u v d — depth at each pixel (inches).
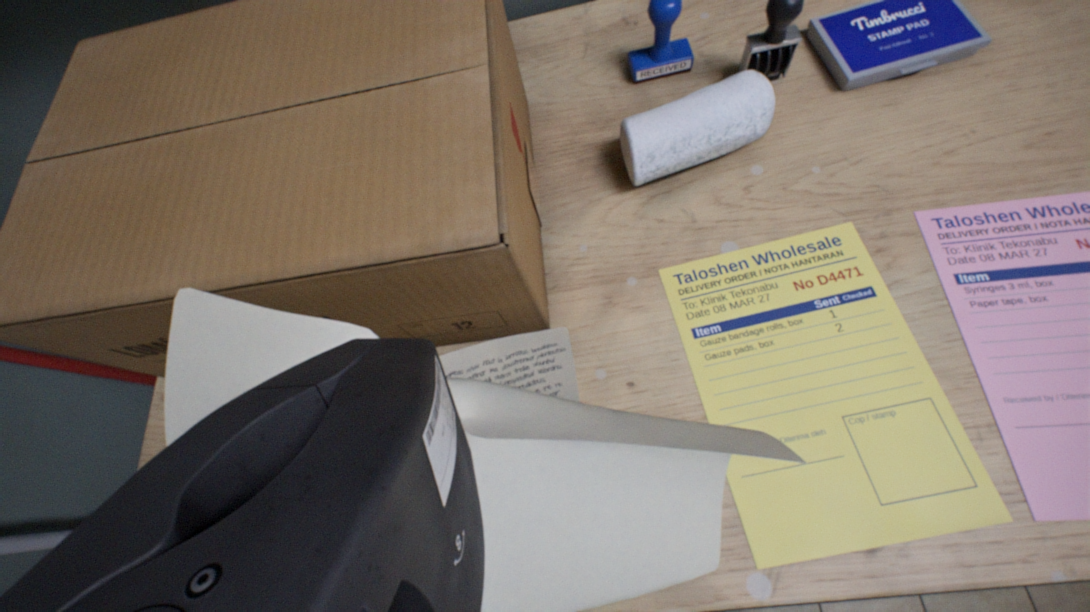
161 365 13.66
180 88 11.94
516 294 11.00
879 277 12.80
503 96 10.93
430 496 4.30
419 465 4.10
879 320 12.39
